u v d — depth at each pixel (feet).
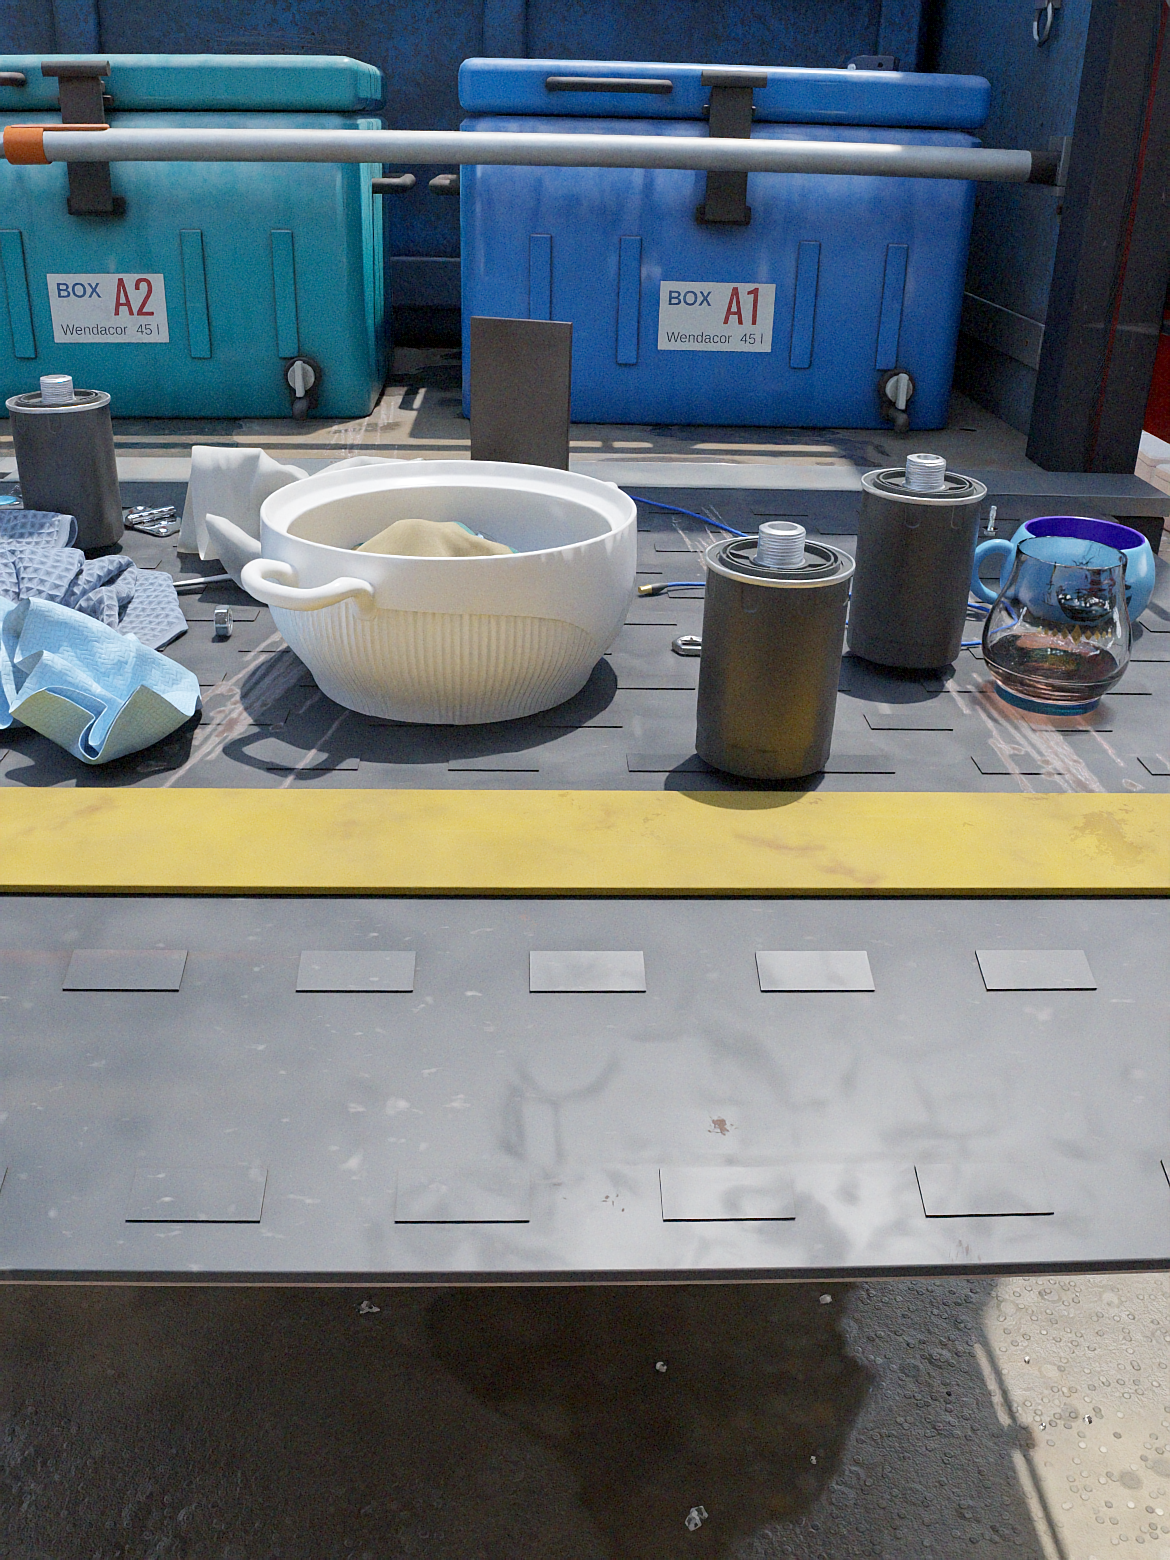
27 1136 1.723
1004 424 5.452
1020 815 2.329
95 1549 3.616
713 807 2.329
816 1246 1.649
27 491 3.469
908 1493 3.840
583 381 5.140
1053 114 4.927
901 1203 1.696
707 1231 1.660
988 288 5.670
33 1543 3.622
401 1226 1.651
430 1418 4.040
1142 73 4.173
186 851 2.150
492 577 2.451
